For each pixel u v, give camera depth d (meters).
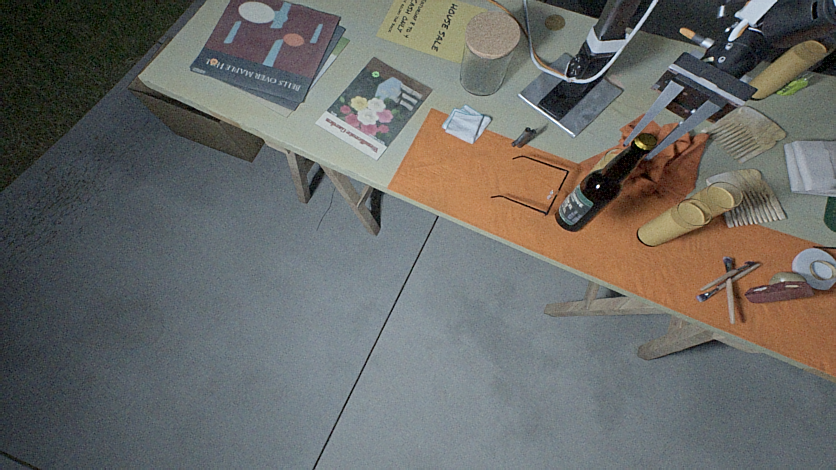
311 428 1.431
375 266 1.645
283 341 1.535
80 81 1.930
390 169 0.953
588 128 0.998
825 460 1.435
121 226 1.700
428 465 1.394
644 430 1.445
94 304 1.586
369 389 1.475
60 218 1.709
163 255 1.656
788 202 0.927
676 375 1.511
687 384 1.501
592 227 0.901
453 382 1.486
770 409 1.481
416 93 1.030
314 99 1.024
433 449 1.410
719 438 1.444
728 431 1.453
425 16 1.125
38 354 1.524
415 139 0.984
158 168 1.799
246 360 1.511
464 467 1.393
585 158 0.967
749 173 0.942
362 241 1.685
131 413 1.453
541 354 1.526
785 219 0.912
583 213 0.699
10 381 1.494
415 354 1.520
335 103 1.015
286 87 1.021
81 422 1.446
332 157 0.964
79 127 1.864
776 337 0.822
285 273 1.632
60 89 1.912
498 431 1.432
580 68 0.889
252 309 1.578
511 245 0.909
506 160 0.964
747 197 0.921
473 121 0.987
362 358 1.514
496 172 0.951
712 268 0.870
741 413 1.474
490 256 1.666
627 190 0.934
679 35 2.089
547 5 1.140
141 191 1.758
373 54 1.078
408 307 1.584
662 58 1.072
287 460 1.398
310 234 1.695
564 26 1.114
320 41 1.076
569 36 1.101
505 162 0.962
